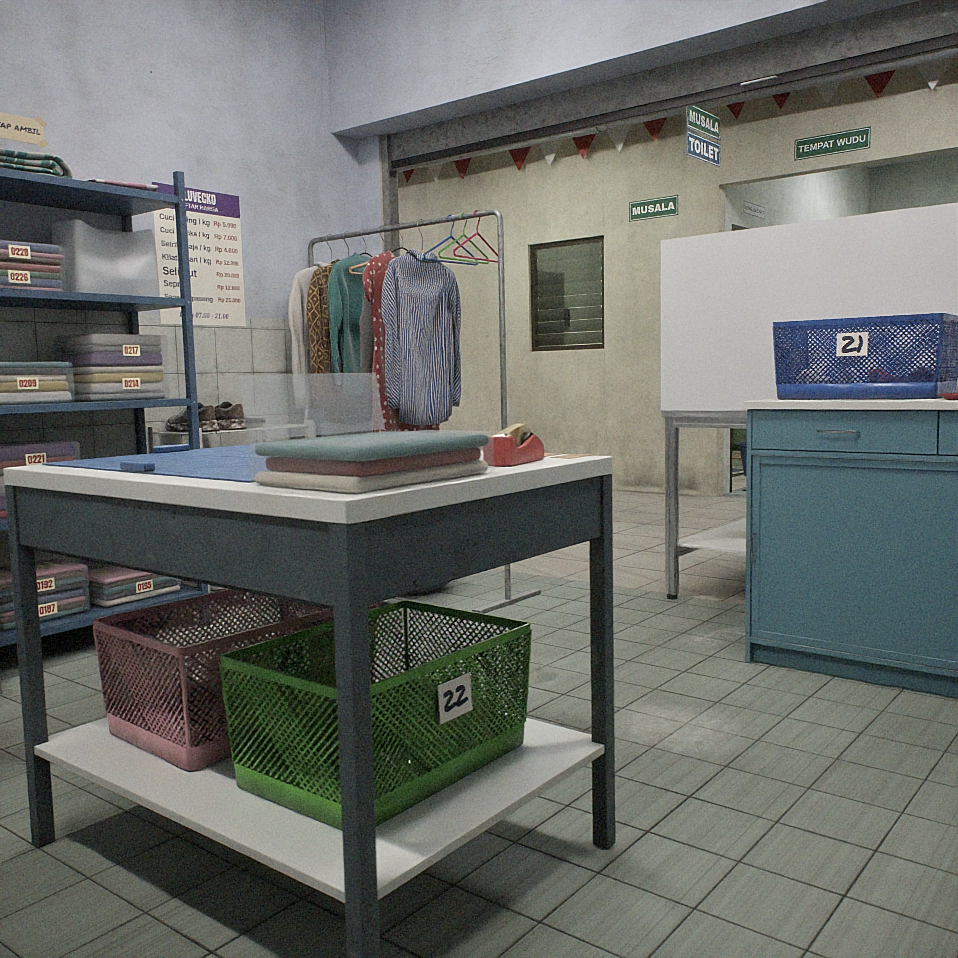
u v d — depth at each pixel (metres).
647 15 3.492
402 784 1.582
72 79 3.563
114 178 3.714
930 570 2.685
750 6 3.251
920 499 2.682
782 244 3.449
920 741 2.391
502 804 1.615
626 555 4.870
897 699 2.692
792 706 2.654
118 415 3.775
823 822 1.978
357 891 1.330
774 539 2.963
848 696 2.724
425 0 4.139
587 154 7.430
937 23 3.093
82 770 1.812
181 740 1.777
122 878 1.824
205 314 4.072
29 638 1.911
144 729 1.872
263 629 1.865
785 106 6.431
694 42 3.449
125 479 1.608
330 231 4.619
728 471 7.180
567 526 1.718
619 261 7.346
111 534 1.663
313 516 1.309
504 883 1.769
